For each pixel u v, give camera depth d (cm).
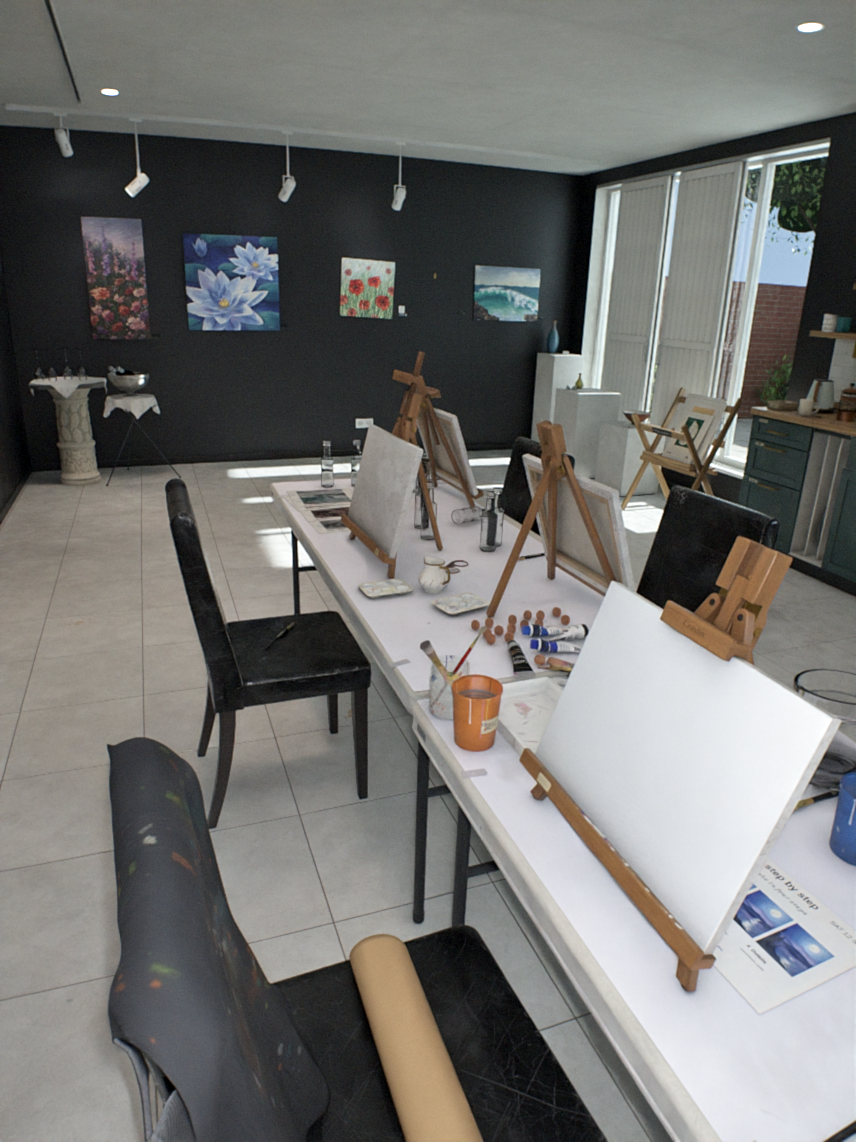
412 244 674.3
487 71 394.0
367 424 717.1
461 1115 88.9
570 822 101.8
